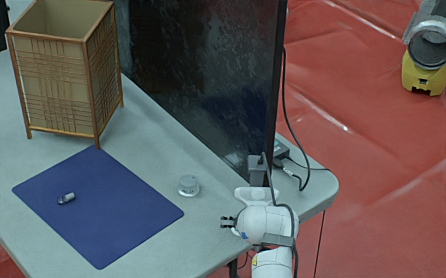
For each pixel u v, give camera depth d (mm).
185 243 1623
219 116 1639
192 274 1554
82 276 1540
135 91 2076
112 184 1763
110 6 1790
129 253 1595
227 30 1479
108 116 1907
